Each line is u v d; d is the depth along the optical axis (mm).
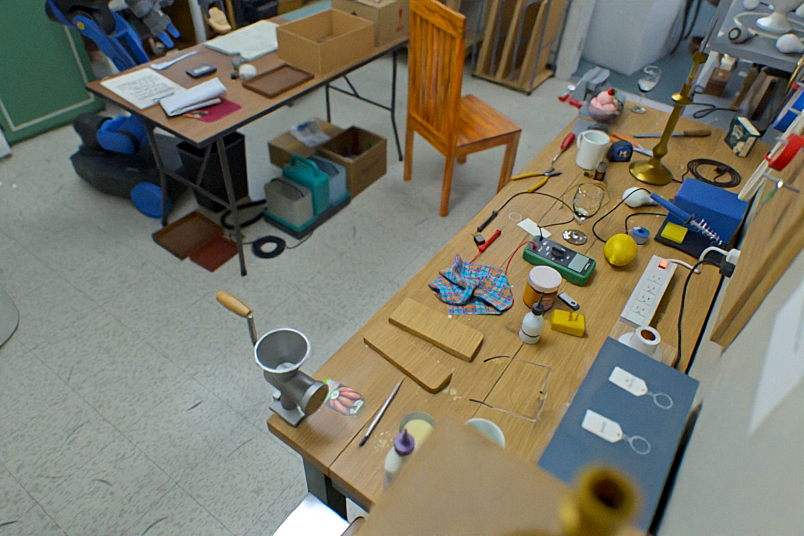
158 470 1831
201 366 2145
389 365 1107
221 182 2750
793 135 857
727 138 1845
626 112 1985
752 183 1040
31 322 2260
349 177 2907
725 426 658
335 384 1065
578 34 4053
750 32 1852
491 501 454
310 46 2285
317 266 2595
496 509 449
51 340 2199
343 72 2399
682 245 1416
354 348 1134
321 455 958
